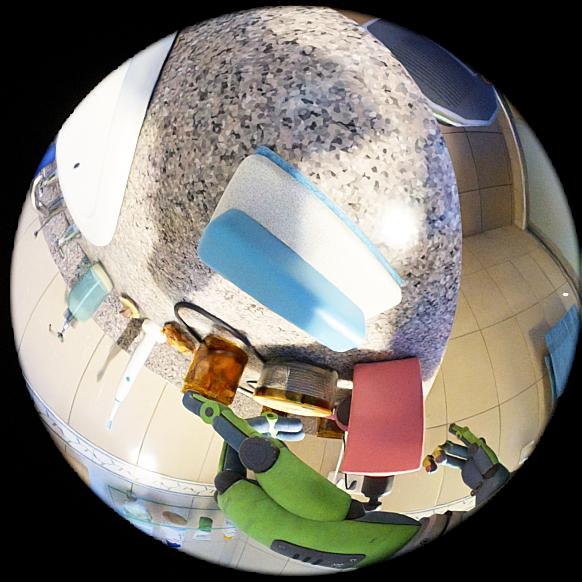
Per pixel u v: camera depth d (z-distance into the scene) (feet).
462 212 2.036
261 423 0.369
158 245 0.406
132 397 0.773
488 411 0.670
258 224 0.227
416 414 0.368
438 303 0.342
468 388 1.021
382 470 0.279
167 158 0.228
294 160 0.223
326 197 0.240
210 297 0.516
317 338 0.276
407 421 0.367
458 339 1.456
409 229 0.254
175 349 1.180
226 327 0.591
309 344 0.578
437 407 1.129
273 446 0.202
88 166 0.304
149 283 0.567
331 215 0.224
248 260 0.197
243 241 0.194
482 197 1.638
